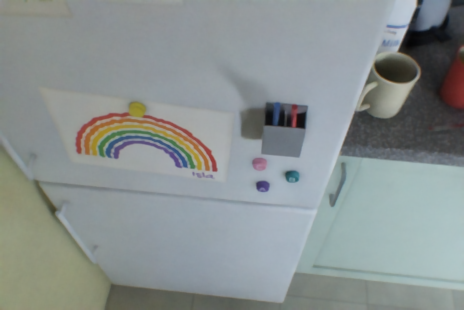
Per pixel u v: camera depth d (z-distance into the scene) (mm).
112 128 707
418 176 878
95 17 519
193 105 637
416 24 870
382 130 779
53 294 1078
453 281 1333
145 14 507
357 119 792
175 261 1217
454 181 879
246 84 588
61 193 931
